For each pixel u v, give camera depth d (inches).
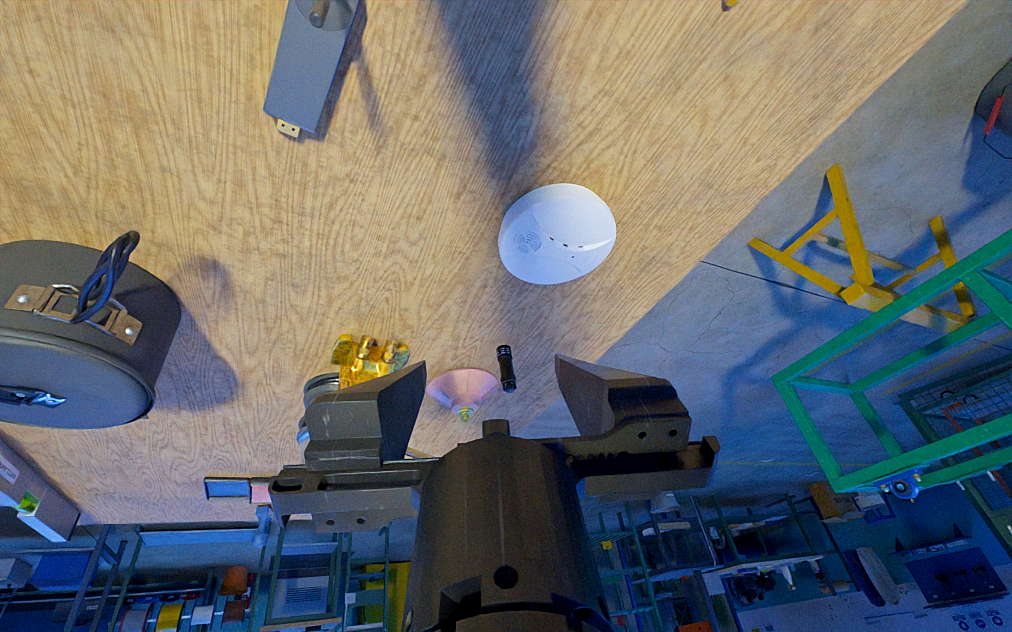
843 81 13.12
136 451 25.78
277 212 14.15
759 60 12.28
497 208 15.23
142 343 14.33
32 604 171.06
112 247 10.59
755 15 11.32
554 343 22.49
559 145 13.62
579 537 4.95
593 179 14.80
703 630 180.73
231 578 193.53
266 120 11.80
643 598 281.67
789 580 222.02
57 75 10.31
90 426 15.20
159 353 15.23
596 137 13.56
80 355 12.49
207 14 9.78
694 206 16.35
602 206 14.60
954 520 254.45
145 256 14.79
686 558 299.56
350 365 19.43
